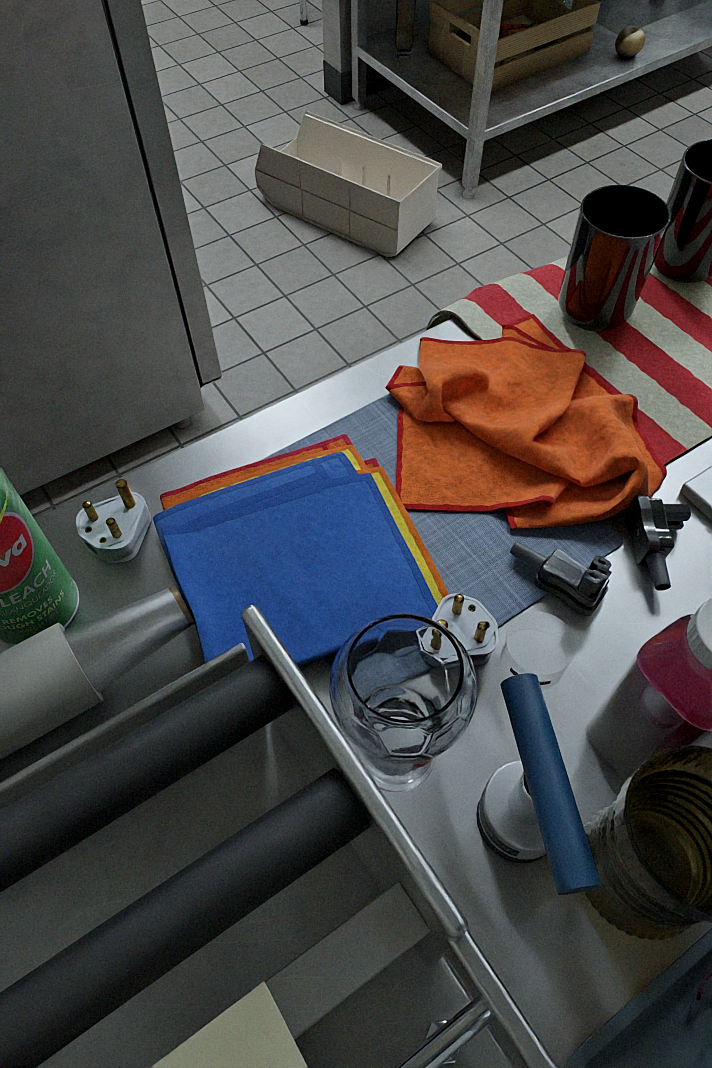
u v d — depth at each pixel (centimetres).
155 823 47.7
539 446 60.8
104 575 58.8
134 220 136.4
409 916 35.2
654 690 41.4
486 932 45.4
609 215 68.9
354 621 54.2
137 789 35.9
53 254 132.4
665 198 234.0
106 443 170.3
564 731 52.0
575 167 243.2
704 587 58.0
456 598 52.7
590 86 231.0
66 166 123.3
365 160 226.0
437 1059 30.4
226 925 33.2
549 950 44.9
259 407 188.8
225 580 56.1
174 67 277.8
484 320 73.4
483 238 224.4
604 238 63.4
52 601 53.6
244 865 33.4
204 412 188.0
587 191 236.3
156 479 63.8
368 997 42.7
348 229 221.9
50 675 47.6
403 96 266.8
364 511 59.6
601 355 70.9
